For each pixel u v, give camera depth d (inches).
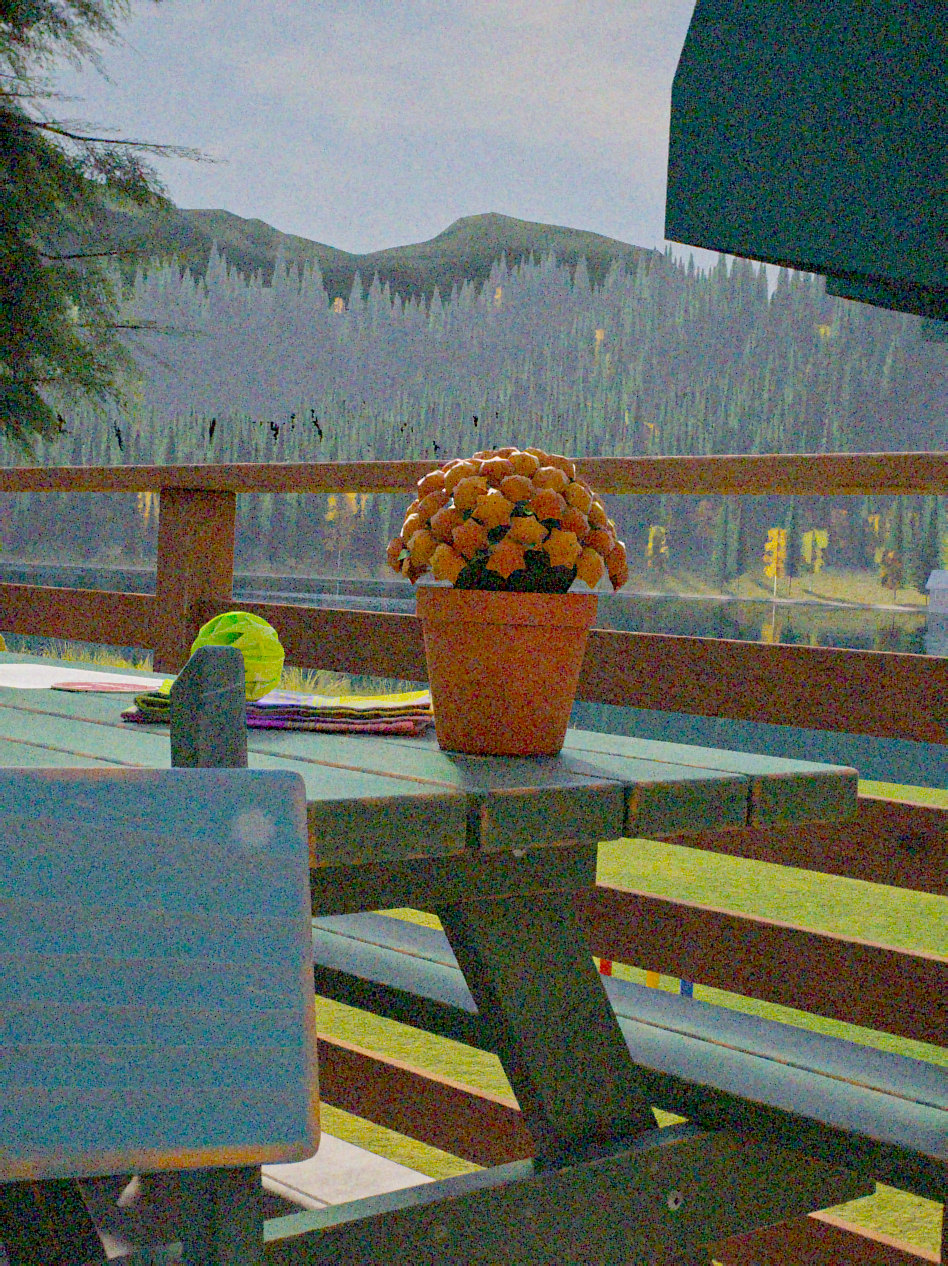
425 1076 100.21
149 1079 10.08
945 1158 57.70
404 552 51.89
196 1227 10.79
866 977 78.95
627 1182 61.56
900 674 77.90
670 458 84.98
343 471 102.93
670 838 87.31
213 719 11.29
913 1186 58.44
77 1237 52.07
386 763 48.39
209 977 10.35
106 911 10.27
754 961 83.47
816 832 81.01
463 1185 57.53
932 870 76.59
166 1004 10.23
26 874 10.19
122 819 10.45
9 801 10.27
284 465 107.04
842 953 79.89
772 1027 73.43
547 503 50.58
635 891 89.38
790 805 51.08
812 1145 61.38
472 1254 57.15
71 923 10.19
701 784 48.62
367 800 41.38
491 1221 57.60
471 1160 97.30
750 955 83.64
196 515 116.47
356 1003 79.36
